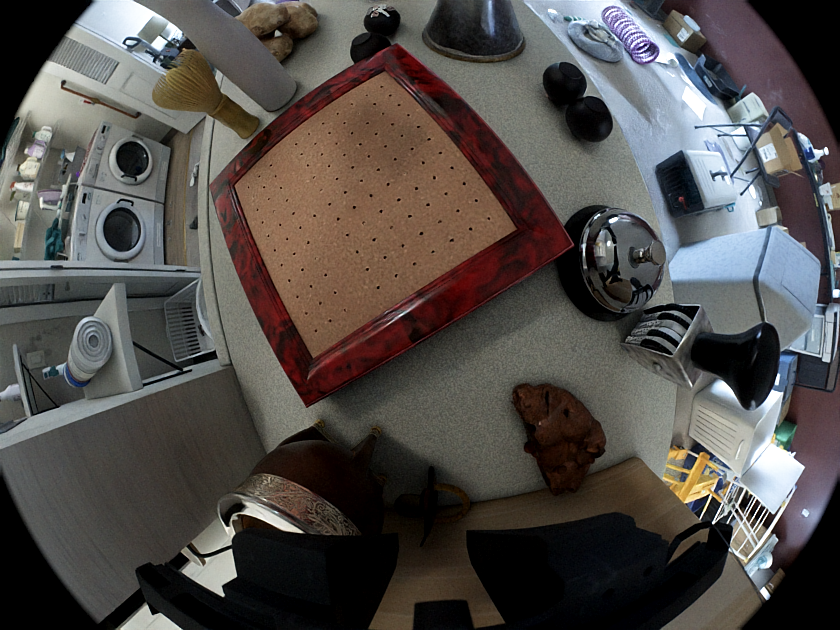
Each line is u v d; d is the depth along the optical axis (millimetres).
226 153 186
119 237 1055
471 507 171
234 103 141
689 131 790
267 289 154
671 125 819
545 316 162
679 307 103
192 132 1231
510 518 149
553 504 148
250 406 198
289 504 81
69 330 392
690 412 937
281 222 153
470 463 176
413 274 145
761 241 335
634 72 809
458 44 138
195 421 140
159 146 1117
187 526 88
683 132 804
